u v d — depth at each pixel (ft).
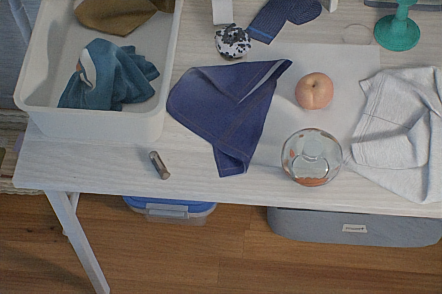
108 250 7.364
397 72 5.105
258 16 5.455
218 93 5.086
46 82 5.067
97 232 7.473
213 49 5.324
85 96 4.909
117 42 5.373
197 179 4.766
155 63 5.259
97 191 4.808
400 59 5.217
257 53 5.280
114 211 7.591
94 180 4.789
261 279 7.148
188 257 7.295
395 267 7.164
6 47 7.399
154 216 6.962
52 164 4.864
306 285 7.099
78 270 7.264
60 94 5.145
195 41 5.369
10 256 7.368
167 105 4.983
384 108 4.963
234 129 4.898
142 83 5.015
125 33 5.365
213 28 5.428
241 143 4.811
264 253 7.289
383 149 4.742
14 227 7.535
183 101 5.075
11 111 7.459
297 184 4.721
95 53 4.845
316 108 4.893
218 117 4.972
